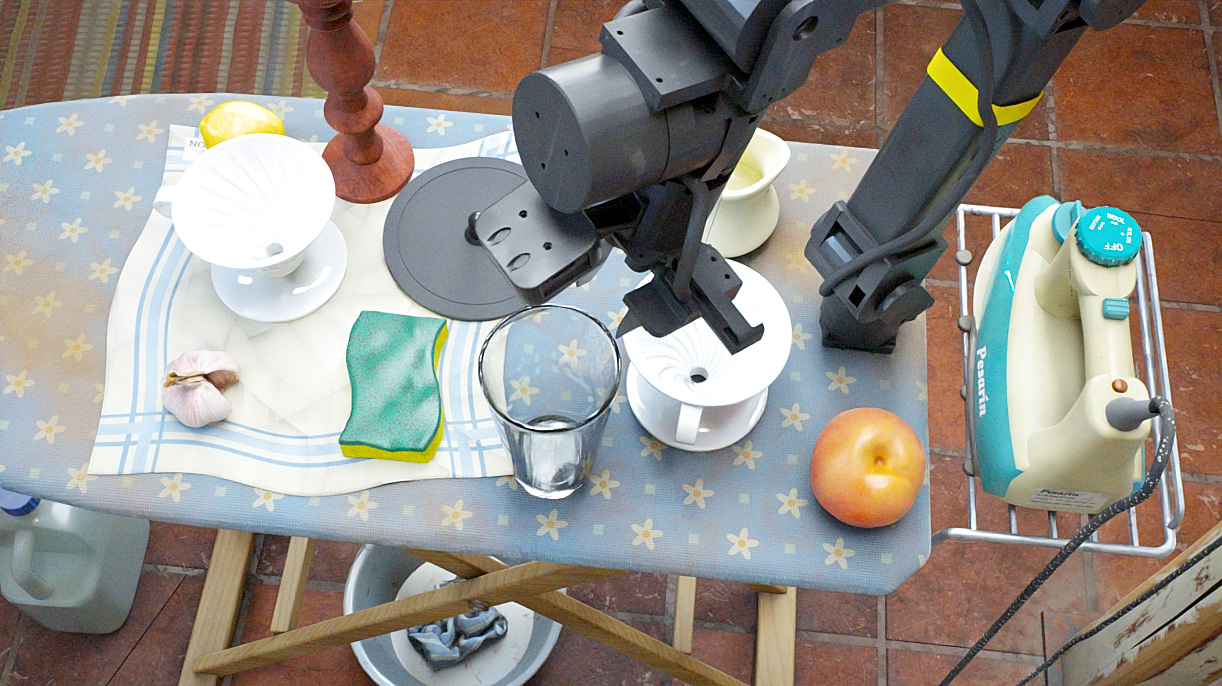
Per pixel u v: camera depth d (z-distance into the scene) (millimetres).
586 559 888
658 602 1768
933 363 1953
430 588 1767
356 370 915
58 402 929
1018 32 698
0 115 1053
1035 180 2120
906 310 878
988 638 1073
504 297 970
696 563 882
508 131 1048
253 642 1569
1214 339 1982
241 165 939
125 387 935
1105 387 797
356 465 909
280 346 953
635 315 653
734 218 953
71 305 967
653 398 930
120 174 1026
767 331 883
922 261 847
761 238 978
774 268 994
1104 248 831
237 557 1750
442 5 2280
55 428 919
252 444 915
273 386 937
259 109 1003
